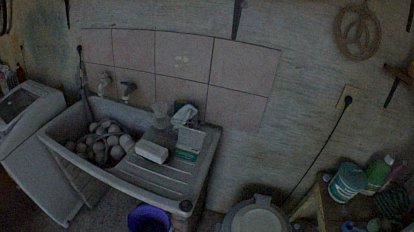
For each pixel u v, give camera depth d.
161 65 0.780
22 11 0.845
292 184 0.961
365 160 0.742
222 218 1.281
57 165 0.858
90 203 1.104
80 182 0.997
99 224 1.045
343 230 0.516
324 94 0.657
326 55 0.580
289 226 0.705
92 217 1.077
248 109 0.778
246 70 0.693
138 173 0.601
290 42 0.601
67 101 1.170
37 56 1.038
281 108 0.745
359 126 0.669
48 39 0.909
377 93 0.569
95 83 0.955
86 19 0.760
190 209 0.489
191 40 0.688
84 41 0.822
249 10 0.583
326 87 0.640
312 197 0.871
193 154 0.710
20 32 0.973
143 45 0.751
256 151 0.900
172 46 0.721
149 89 0.866
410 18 0.355
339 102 0.645
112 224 1.079
